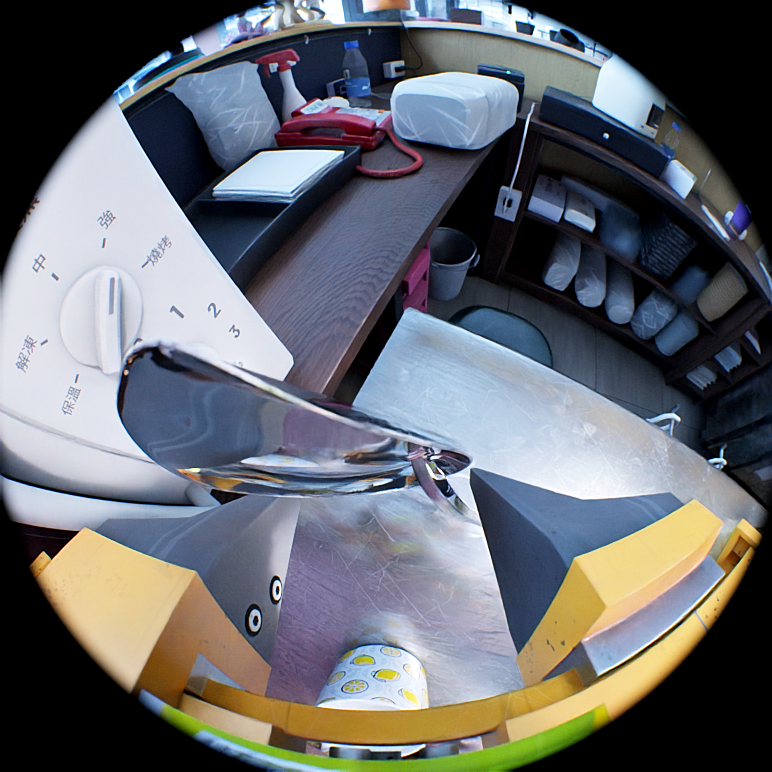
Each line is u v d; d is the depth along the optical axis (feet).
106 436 0.307
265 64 0.980
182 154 1.122
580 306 3.474
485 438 0.752
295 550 0.682
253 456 0.194
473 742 0.363
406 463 0.312
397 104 1.081
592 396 0.761
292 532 0.258
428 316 0.895
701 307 2.074
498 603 0.589
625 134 1.183
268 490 0.216
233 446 0.176
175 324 0.389
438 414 0.786
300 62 1.243
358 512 0.711
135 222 0.236
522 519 0.172
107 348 0.231
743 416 1.720
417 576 0.640
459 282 3.630
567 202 2.529
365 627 0.593
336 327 0.906
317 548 0.682
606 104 1.183
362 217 1.094
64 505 0.173
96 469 0.318
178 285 0.362
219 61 0.732
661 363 3.289
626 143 1.261
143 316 0.321
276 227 0.976
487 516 0.246
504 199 2.592
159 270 0.315
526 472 0.709
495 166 3.324
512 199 2.538
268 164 1.173
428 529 0.683
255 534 0.181
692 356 2.574
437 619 0.590
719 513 0.515
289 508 0.261
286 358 0.759
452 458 0.290
